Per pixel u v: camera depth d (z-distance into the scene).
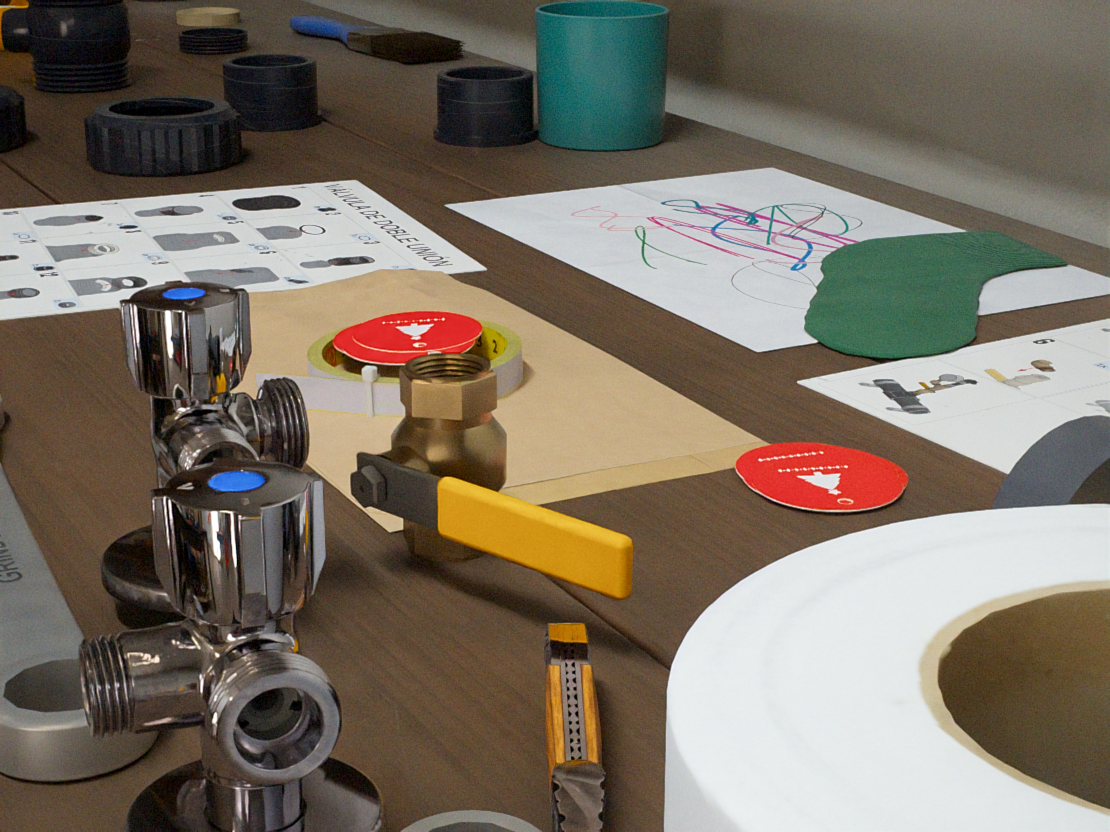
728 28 1.262
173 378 0.519
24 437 0.690
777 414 0.717
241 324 0.532
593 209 1.025
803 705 0.273
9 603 0.530
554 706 0.453
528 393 0.723
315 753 0.384
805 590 0.311
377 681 0.512
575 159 1.152
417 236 0.969
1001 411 0.719
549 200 1.045
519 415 0.704
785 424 0.706
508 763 0.471
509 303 0.845
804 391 0.742
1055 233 0.984
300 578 0.393
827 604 0.306
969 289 0.871
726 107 1.279
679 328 0.821
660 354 0.786
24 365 0.769
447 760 0.473
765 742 0.263
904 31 1.105
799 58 1.199
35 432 0.695
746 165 1.138
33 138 1.210
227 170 1.120
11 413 0.714
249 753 0.386
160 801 0.421
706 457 0.672
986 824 0.242
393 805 0.452
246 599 0.383
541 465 0.664
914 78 1.104
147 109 1.165
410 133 1.226
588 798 0.412
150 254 0.934
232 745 0.377
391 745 0.480
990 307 0.851
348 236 0.969
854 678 0.281
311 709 0.390
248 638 0.392
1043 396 0.736
